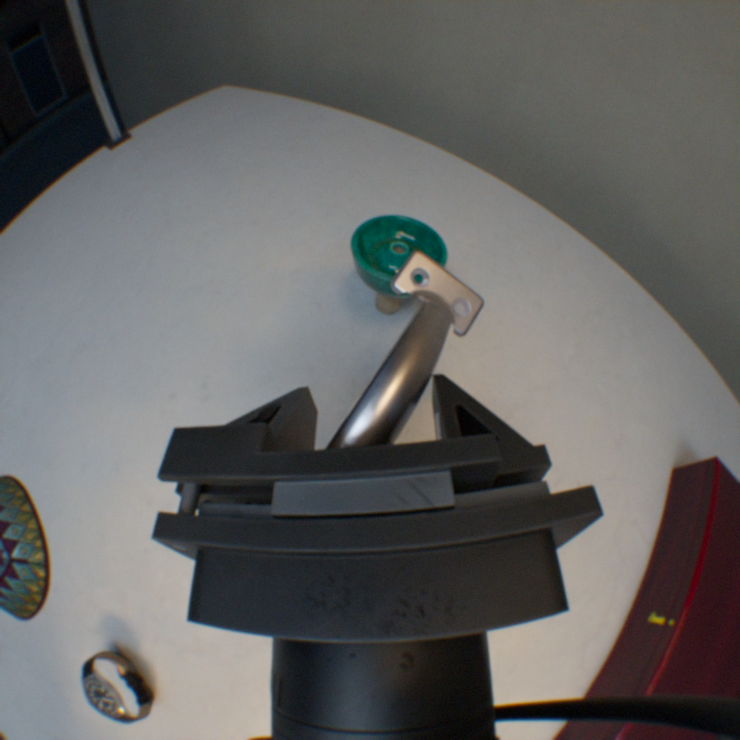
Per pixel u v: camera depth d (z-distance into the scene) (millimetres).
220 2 404
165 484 227
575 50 250
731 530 172
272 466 71
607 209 440
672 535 217
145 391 255
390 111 559
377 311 307
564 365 306
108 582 183
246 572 57
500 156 507
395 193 385
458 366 293
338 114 485
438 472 68
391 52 427
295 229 343
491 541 57
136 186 373
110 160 415
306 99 637
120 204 355
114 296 290
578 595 217
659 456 277
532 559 53
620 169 366
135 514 213
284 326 292
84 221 340
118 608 176
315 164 401
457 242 357
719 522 176
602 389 301
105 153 430
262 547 58
